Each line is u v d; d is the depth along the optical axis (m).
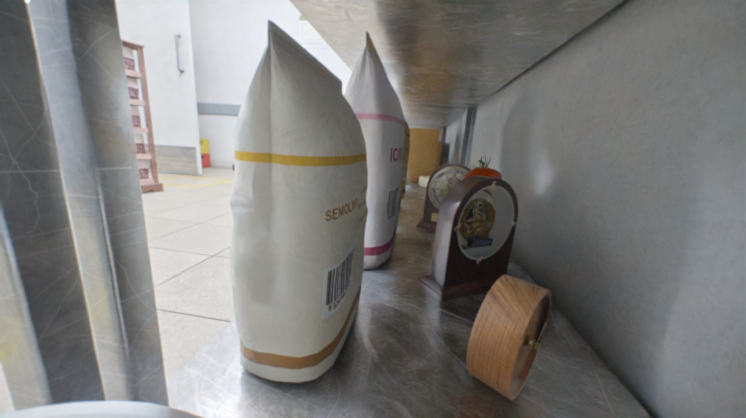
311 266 0.248
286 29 2.896
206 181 2.378
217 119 3.236
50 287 0.159
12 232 0.141
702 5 0.288
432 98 1.227
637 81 0.366
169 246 1.009
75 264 0.170
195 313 0.649
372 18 0.479
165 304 0.674
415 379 0.300
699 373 0.256
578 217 0.464
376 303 0.437
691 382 0.262
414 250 0.669
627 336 0.340
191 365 0.298
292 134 0.220
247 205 0.238
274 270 0.248
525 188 0.695
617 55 0.409
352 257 0.337
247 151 0.229
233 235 0.255
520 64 0.673
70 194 0.183
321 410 0.258
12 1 0.133
